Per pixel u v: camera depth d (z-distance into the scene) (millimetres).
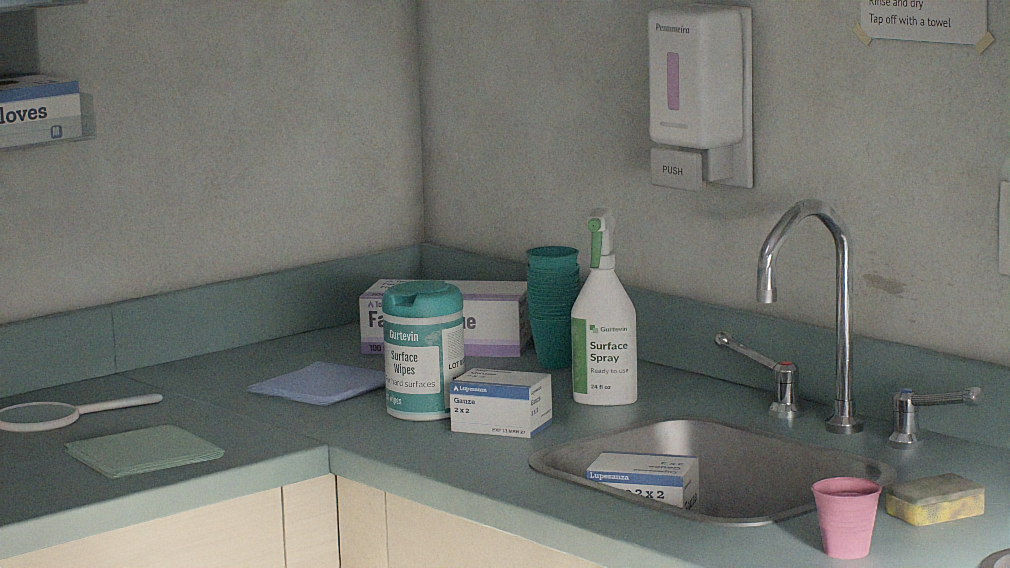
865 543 2554
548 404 3087
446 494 2871
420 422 3127
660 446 3083
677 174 3176
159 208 3452
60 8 3300
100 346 3398
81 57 3332
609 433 3036
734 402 3177
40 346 3335
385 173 3709
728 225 3258
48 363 3347
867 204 3061
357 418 3155
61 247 3356
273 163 3570
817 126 3105
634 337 3170
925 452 2928
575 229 3500
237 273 3557
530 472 2896
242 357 3495
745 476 3034
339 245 3672
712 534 2648
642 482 2886
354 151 3664
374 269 3700
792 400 3094
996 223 2907
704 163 3188
